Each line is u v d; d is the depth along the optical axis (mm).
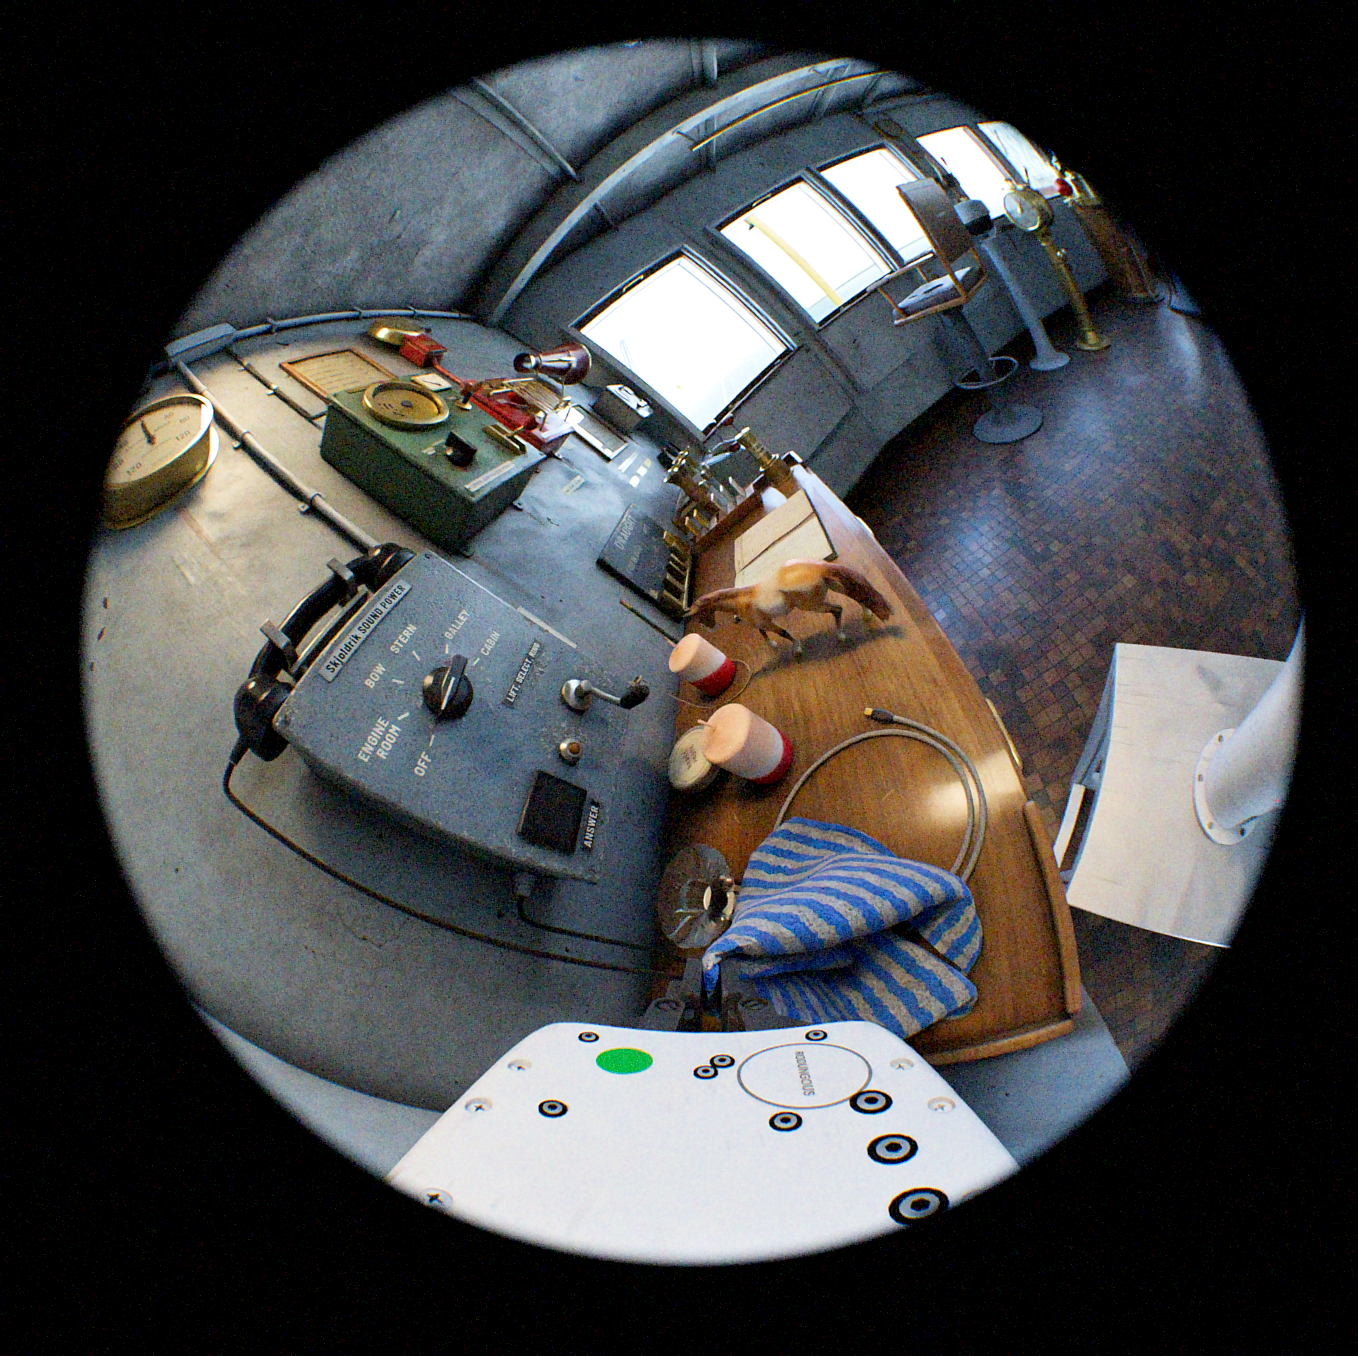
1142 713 170
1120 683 208
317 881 141
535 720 289
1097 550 680
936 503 1483
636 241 1045
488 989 194
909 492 1692
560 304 1123
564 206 561
